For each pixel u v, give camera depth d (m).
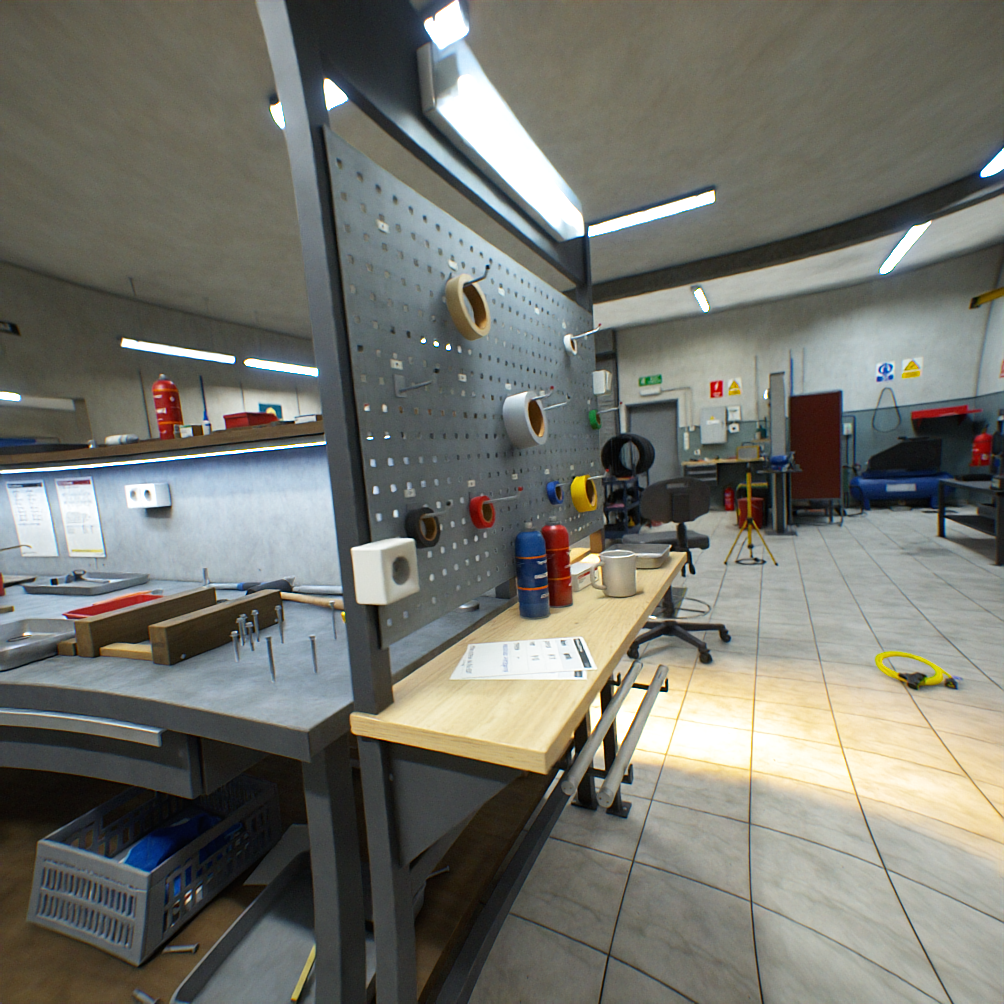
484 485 1.020
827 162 4.619
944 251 7.538
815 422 7.068
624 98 3.462
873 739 2.201
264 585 1.401
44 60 3.286
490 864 1.363
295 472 1.540
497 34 2.929
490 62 3.081
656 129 3.801
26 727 1.075
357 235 0.719
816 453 7.107
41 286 5.814
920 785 1.955
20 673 1.065
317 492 1.513
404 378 0.802
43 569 2.198
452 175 0.974
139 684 0.930
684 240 5.819
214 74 3.154
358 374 0.713
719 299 8.358
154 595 1.479
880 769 2.022
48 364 5.779
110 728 0.907
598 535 1.744
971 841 1.758
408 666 0.911
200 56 3.068
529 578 1.095
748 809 1.822
